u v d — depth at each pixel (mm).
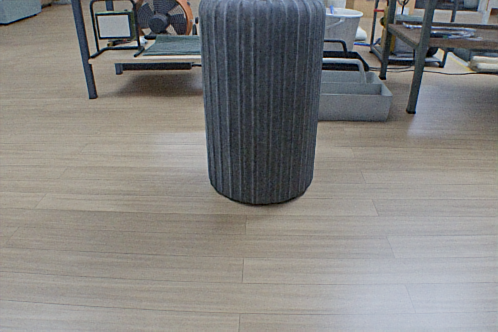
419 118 1491
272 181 964
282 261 826
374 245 866
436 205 994
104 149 1271
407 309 708
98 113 1541
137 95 1716
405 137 1344
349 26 2061
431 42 1415
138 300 731
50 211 975
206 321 692
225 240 885
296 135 925
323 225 930
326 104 1424
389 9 1744
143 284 767
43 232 902
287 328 678
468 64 2147
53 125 1445
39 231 905
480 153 1243
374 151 1254
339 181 1099
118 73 1991
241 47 800
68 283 764
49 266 805
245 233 907
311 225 931
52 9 4374
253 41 788
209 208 991
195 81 1875
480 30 1699
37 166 1175
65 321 684
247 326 683
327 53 1974
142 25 2177
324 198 1027
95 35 1616
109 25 1584
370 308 713
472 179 1103
